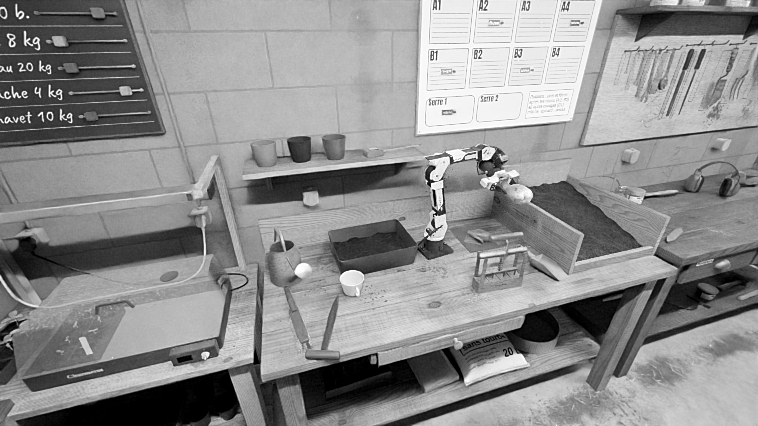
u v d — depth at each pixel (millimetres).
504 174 1387
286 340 1097
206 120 1270
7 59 1023
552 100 1661
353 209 1598
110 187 1277
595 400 1766
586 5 1490
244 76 1242
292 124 1368
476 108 1560
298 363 1016
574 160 1904
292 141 1351
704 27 1725
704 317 2025
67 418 1531
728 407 1722
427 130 1537
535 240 1539
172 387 1662
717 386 1827
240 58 1213
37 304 1347
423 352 1147
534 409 1729
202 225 1371
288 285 1336
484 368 1616
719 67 1878
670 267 1416
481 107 1565
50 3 996
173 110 1225
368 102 1418
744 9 1527
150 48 1111
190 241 1463
